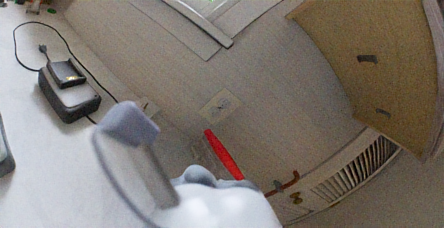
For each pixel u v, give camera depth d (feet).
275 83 1.139
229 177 0.933
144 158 0.164
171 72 1.111
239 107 1.233
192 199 0.174
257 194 0.209
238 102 1.195
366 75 0.668
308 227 2.367
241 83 1.146
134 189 0.558
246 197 0.191
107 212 0.344
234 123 1.299
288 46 1.004
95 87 0.797
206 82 1.147
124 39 0.967
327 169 1.529
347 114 1.244
